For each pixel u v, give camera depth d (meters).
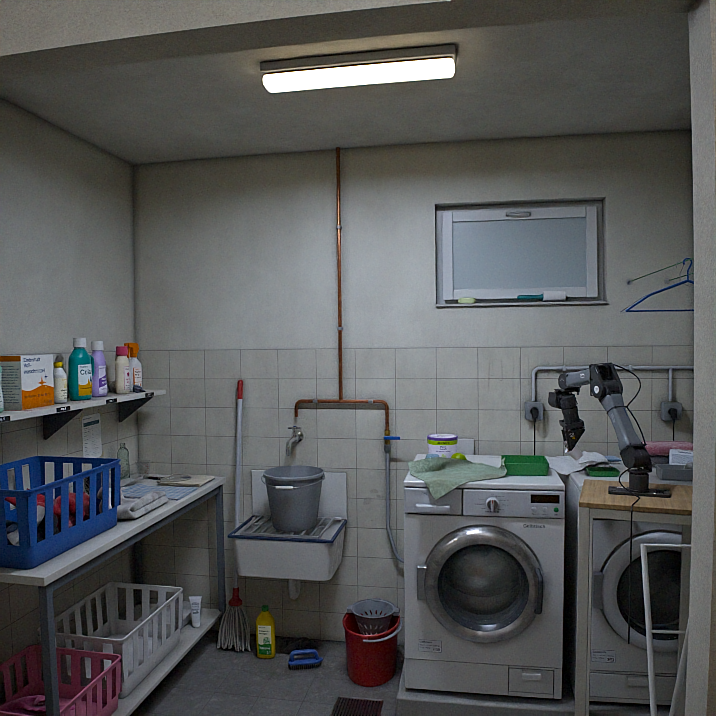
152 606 3.192
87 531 2.128
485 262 3.017
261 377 3.168
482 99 2.435
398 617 2.868
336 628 3.138
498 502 2.297
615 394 2.096
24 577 1.797
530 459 2.584
